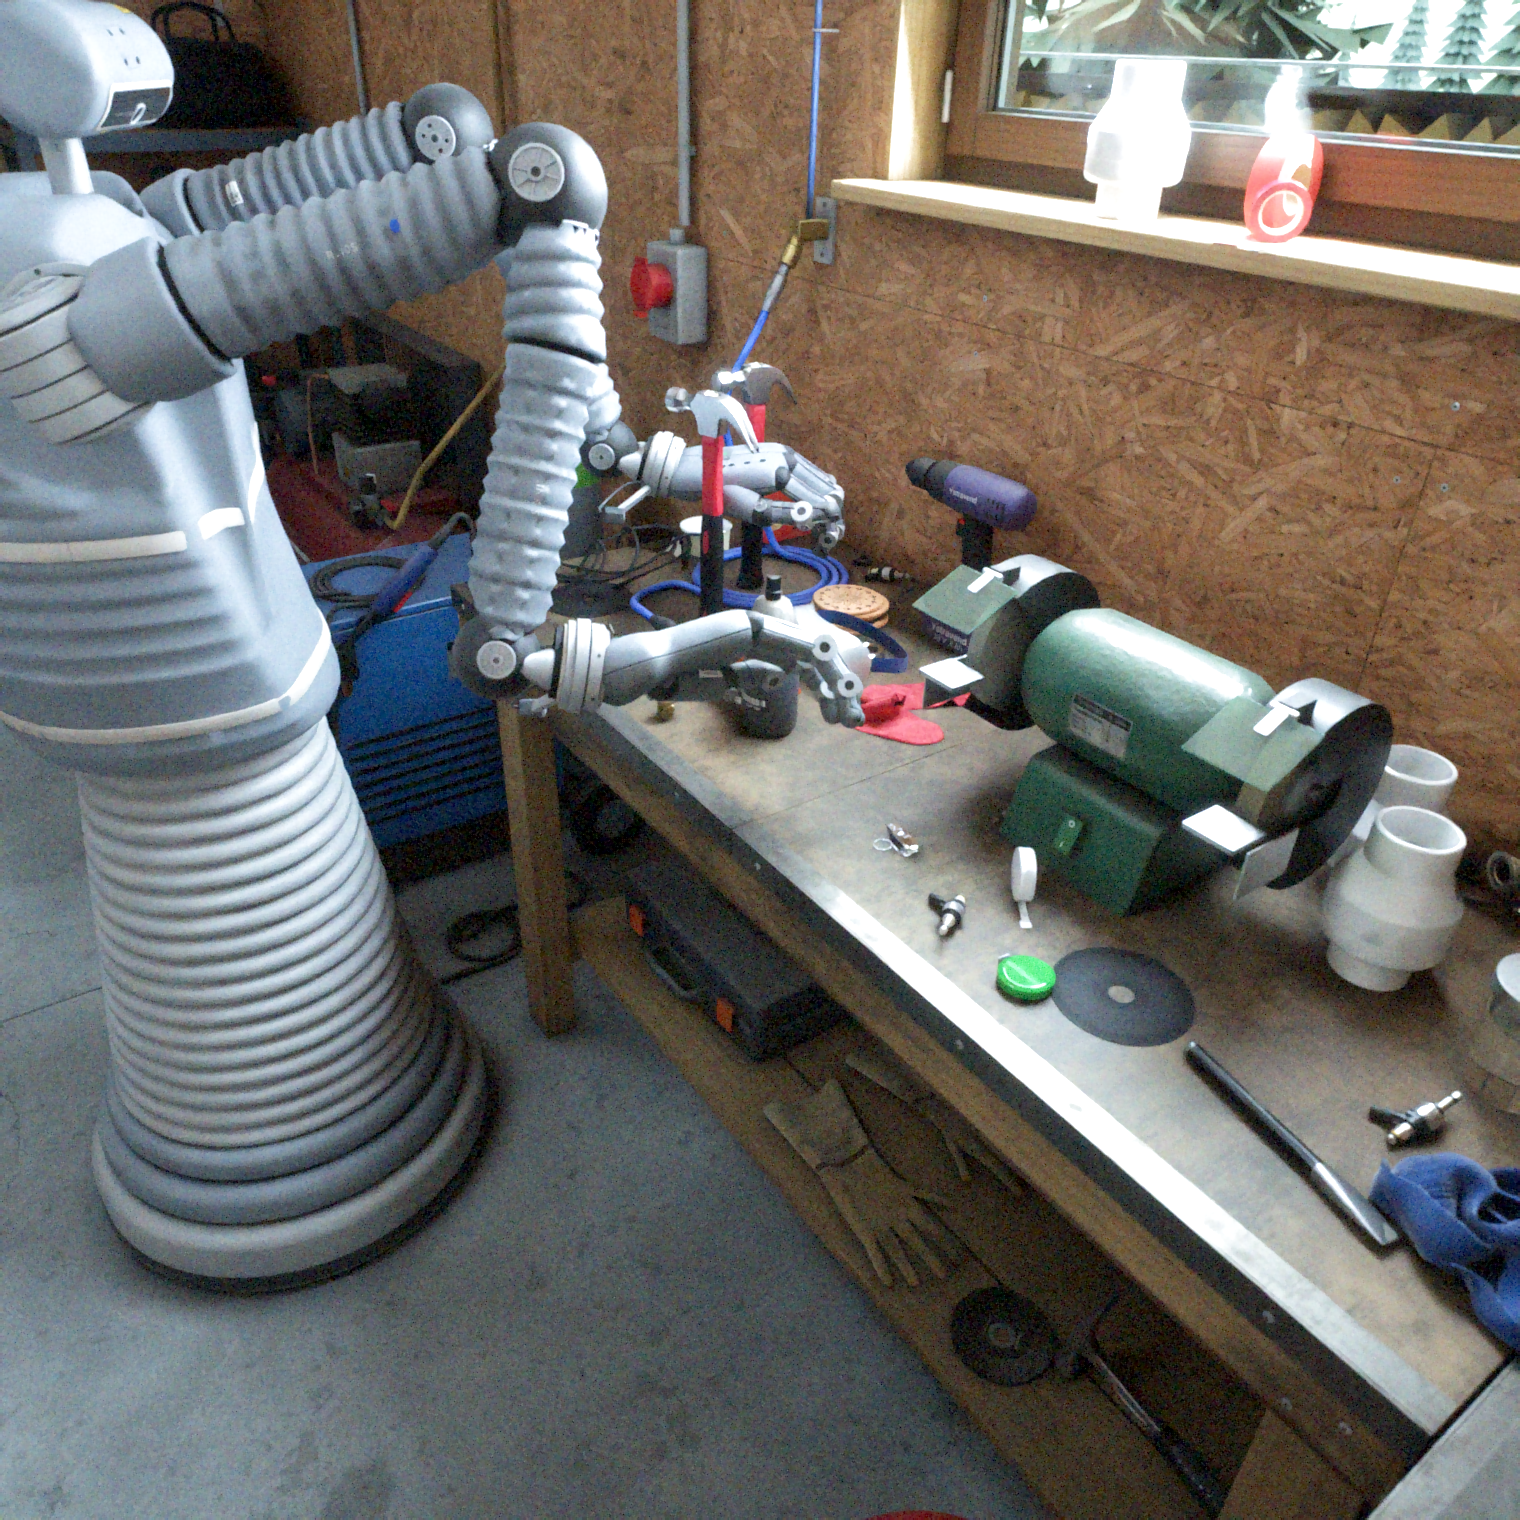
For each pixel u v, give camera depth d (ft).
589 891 8.341
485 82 8.267
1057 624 3.796
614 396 5.110
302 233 3.254
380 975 5.568
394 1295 5.638
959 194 4.924
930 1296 4.915
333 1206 5.584
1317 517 4.103
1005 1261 5.066
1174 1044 3.203
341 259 3.271
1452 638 3.840
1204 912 3.699
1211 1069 3.073
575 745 5.021
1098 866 3.725
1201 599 4.593
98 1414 5.120
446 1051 6.166
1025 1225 5.224
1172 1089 3.063
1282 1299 2.549
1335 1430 2.534
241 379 4.716
